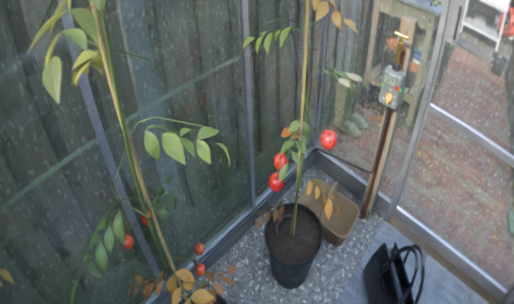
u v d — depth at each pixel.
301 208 1.338
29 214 0.706
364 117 2.331
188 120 1.154
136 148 0.997
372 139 2.108
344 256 1.412
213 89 1.200
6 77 0.536
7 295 0.678
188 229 1.362
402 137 2.112
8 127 0.580
